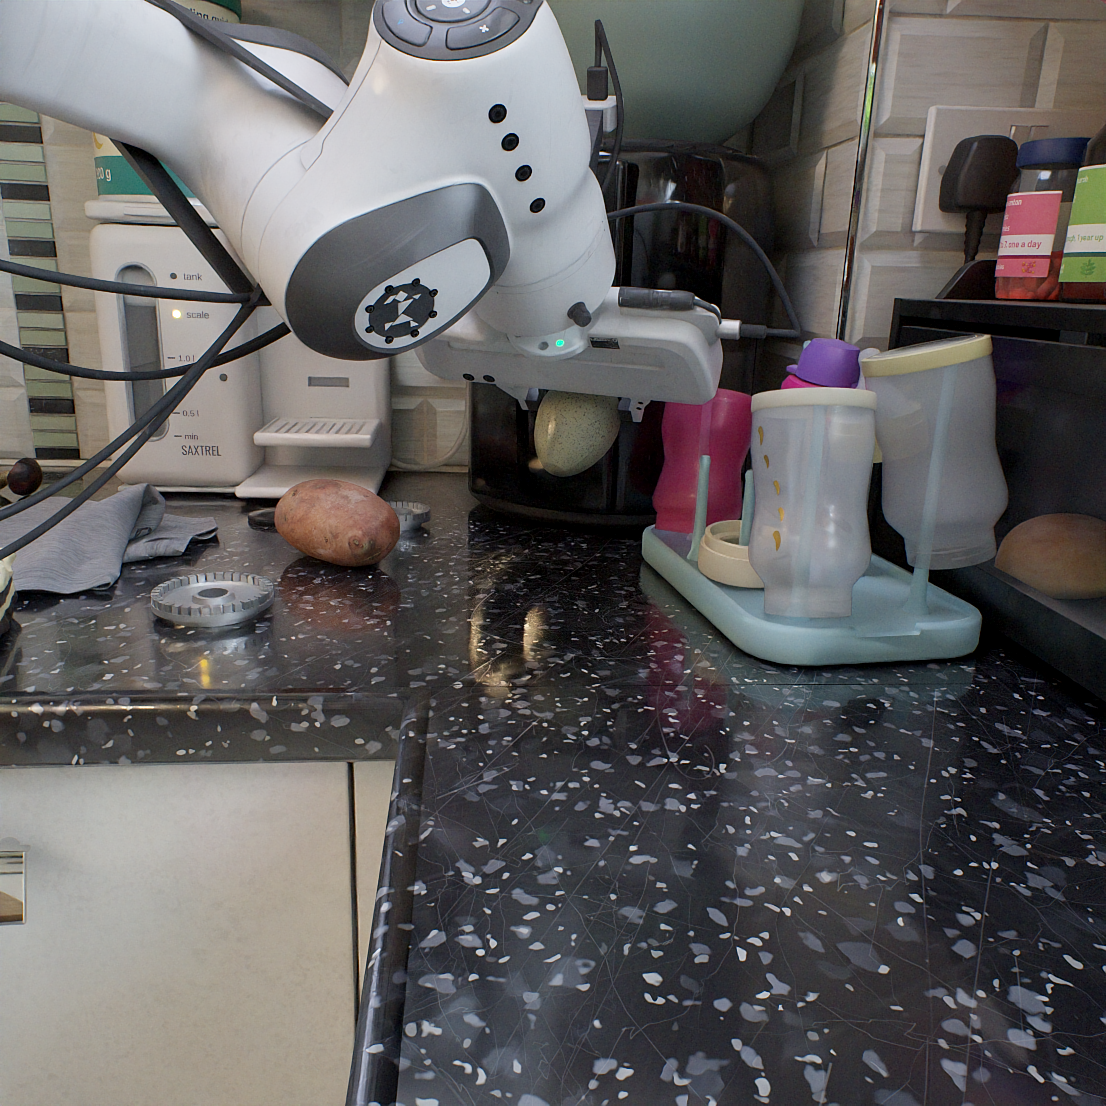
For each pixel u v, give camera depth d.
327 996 0.560
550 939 0.316
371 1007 0.286
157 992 0.550
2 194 0.946
